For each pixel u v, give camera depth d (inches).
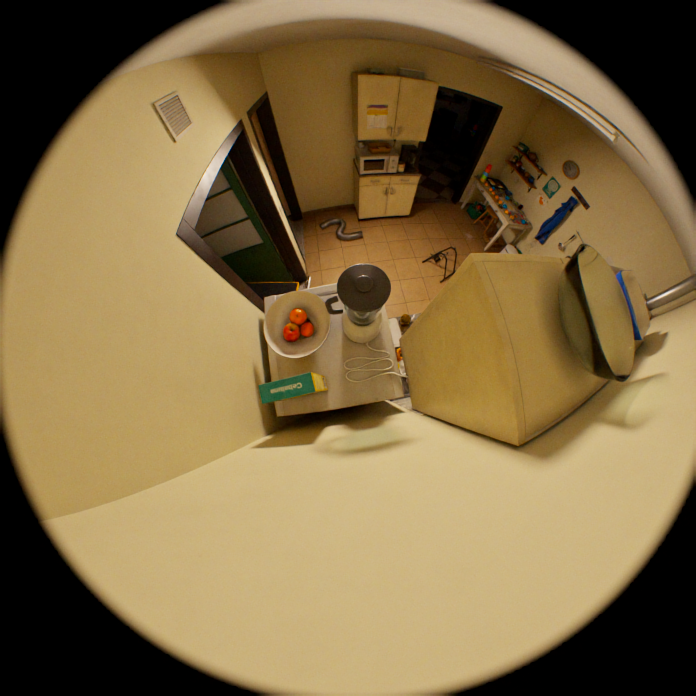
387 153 67.44
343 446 19.39
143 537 2.58
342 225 106.43
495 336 10.32
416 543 4.59
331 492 9.76
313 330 33.43
